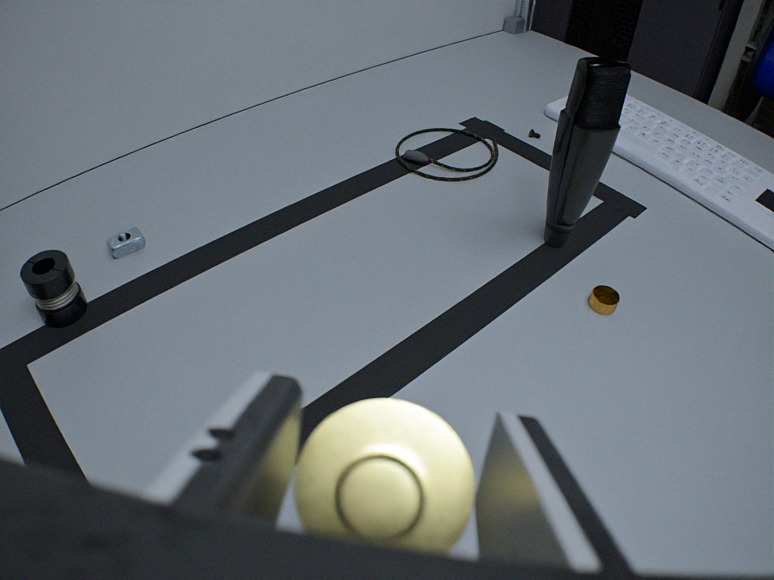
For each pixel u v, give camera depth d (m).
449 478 0.102
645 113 0.716
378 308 0.466
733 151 0.666
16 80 0.483
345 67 0.788
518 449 0.081
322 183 0.592
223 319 0.449
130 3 0.523
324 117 0.700
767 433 0.390
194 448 0.063
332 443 0.104
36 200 0.556
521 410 0.401
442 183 0.603
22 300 0.451
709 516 0.342
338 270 0.497
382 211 0.562
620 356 0.441
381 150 0.646
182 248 0.509
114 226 0.528
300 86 0.752
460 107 0.739
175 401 0.391
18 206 0.548
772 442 0.384
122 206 0.552
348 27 0.748
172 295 0.465
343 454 0.103
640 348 0.448
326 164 0.620
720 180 0.613
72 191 0.569
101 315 0.444
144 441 0.366
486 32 0.963
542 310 0.474
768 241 0.555
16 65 0.474
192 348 0.426
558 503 0.065
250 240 0.520
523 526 0.070
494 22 0.962
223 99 0.678
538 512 0.065
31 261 0.412
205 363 0.417
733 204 0.588
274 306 0.462
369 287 0.483
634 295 0.493
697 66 1.422
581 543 0.056
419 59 0.856
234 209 0.554
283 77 0.723
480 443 0.380
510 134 0.693
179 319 0.446
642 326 0.466
